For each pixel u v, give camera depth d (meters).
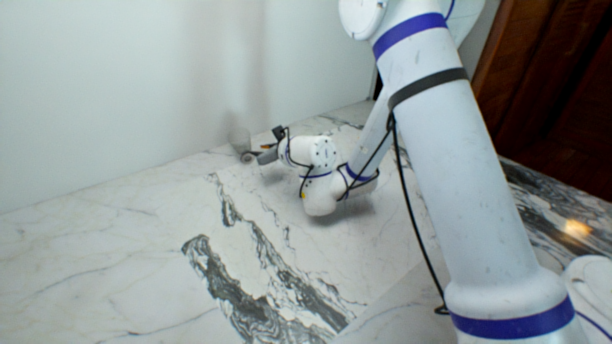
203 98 1.176
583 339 0.410
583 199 1.195
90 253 0.844
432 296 0.808
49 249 0.846
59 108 0.904
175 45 1.026
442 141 0.450
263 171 1.197
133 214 0.970
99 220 0.941
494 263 0.426
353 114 1.673
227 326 0.709
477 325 0.428
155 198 1.034
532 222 1.068
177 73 1.072
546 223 1.069
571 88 3.476
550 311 0.398
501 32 1.566
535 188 1.232
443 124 0.449
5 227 0.896
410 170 1.273
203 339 0.683
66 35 0.840
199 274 0.812
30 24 0.787
